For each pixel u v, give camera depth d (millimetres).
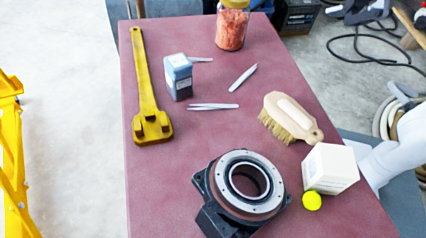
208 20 706
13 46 1506
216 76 579
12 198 733
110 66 1470
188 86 507
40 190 1032
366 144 916
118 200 1033
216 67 597
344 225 407
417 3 1813
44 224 960
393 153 598
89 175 1084
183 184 426
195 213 400
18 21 1644
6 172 974
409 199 805
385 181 694
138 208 398
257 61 621
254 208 348
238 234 348
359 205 428
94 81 1394
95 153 1145
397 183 834
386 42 1820
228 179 376
